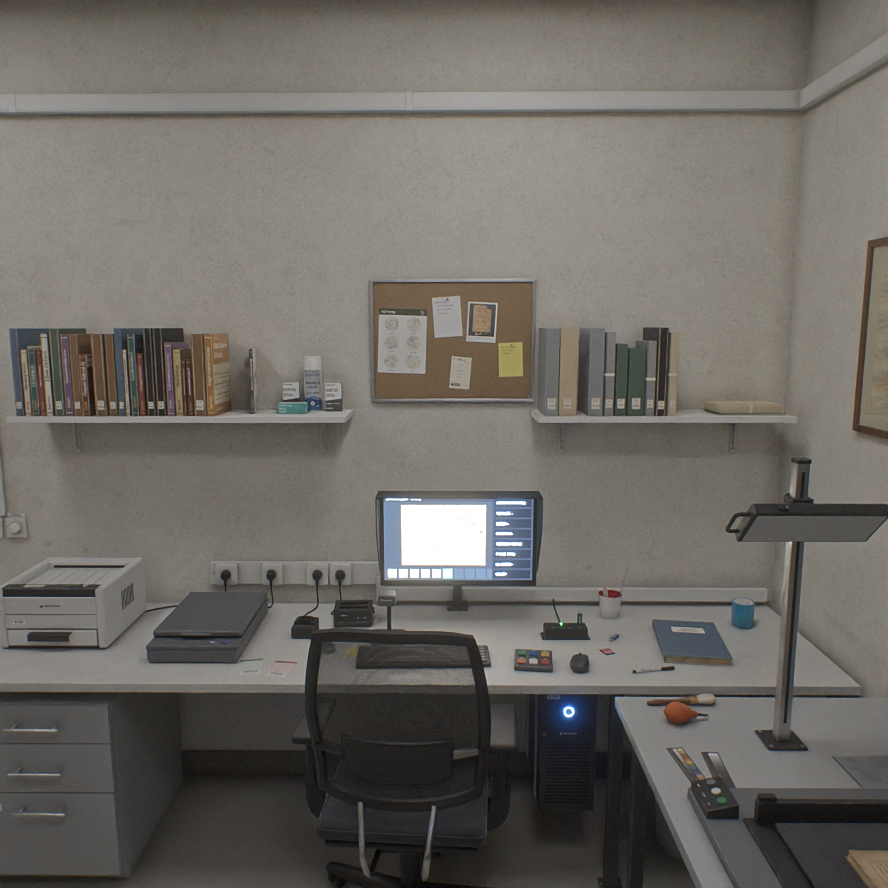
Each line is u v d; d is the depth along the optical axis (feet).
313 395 9.264
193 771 10.316
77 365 8.758
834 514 5.780
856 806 5.232
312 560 9.890
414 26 8.881
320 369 9.288
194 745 10.309
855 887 4.592
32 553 9.919
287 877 8.383
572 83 8.957
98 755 7.923
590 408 8.763
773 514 5.786
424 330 9.378
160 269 9.342
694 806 5.568
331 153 9.109
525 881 8.318
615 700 7.272
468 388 9.478
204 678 7.833
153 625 9.225
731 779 5.954
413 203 9.187
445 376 9.464
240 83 8.999
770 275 9.270
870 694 7.591
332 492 9.748
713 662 8.114
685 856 5.156
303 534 9.838
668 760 6.227
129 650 8.514
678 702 6.806
